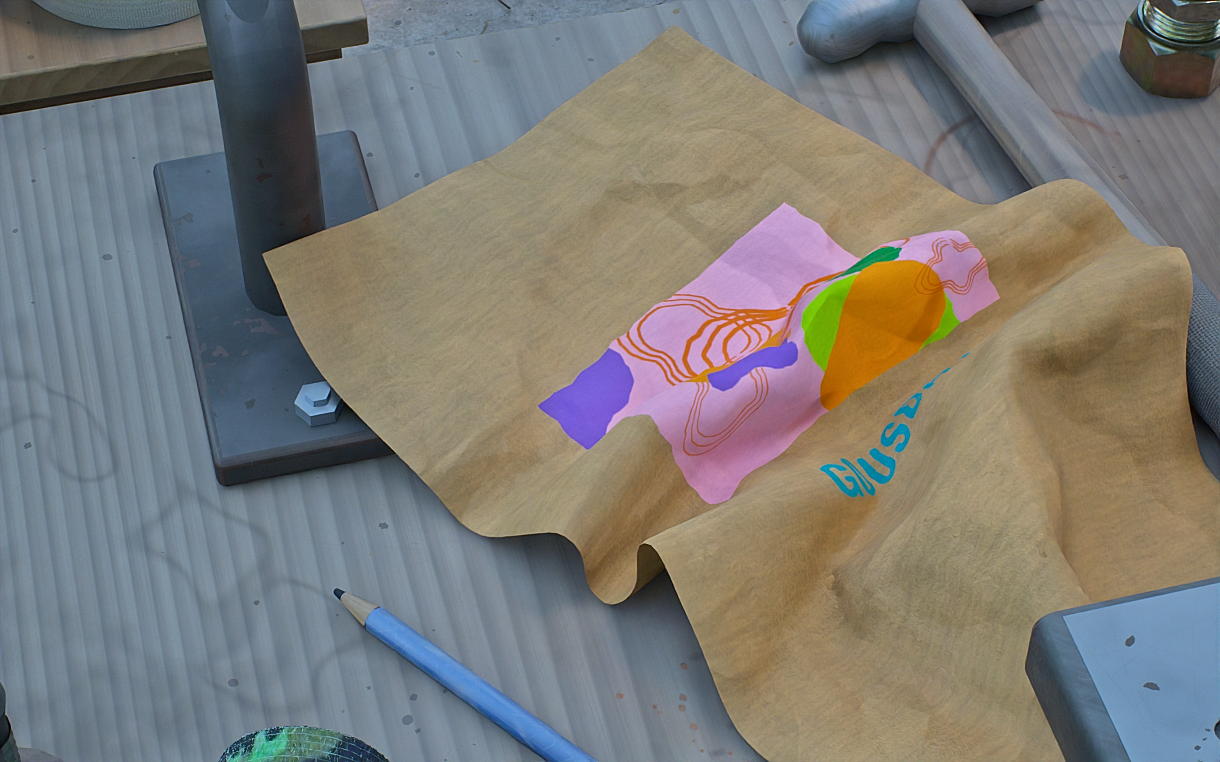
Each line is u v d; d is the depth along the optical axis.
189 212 0.855
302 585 0.767
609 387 0.816
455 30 2.197
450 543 0.777
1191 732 0.617
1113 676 0.628
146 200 0.877
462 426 0.792
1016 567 0.710
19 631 0.755
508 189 0.872
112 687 0.742
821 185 0.869
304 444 0.788
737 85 0.913
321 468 0.797
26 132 0.899
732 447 0.788
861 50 0.916
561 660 0.748
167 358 0.828
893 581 0.738
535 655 0.750
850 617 0.752
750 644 0.733
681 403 0.771
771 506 0.751
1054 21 0.939
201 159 0.873
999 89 0.881
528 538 0.779
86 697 0.740
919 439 0.783
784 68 0.922
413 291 0.832
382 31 2.197
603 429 0.806
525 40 0.932
